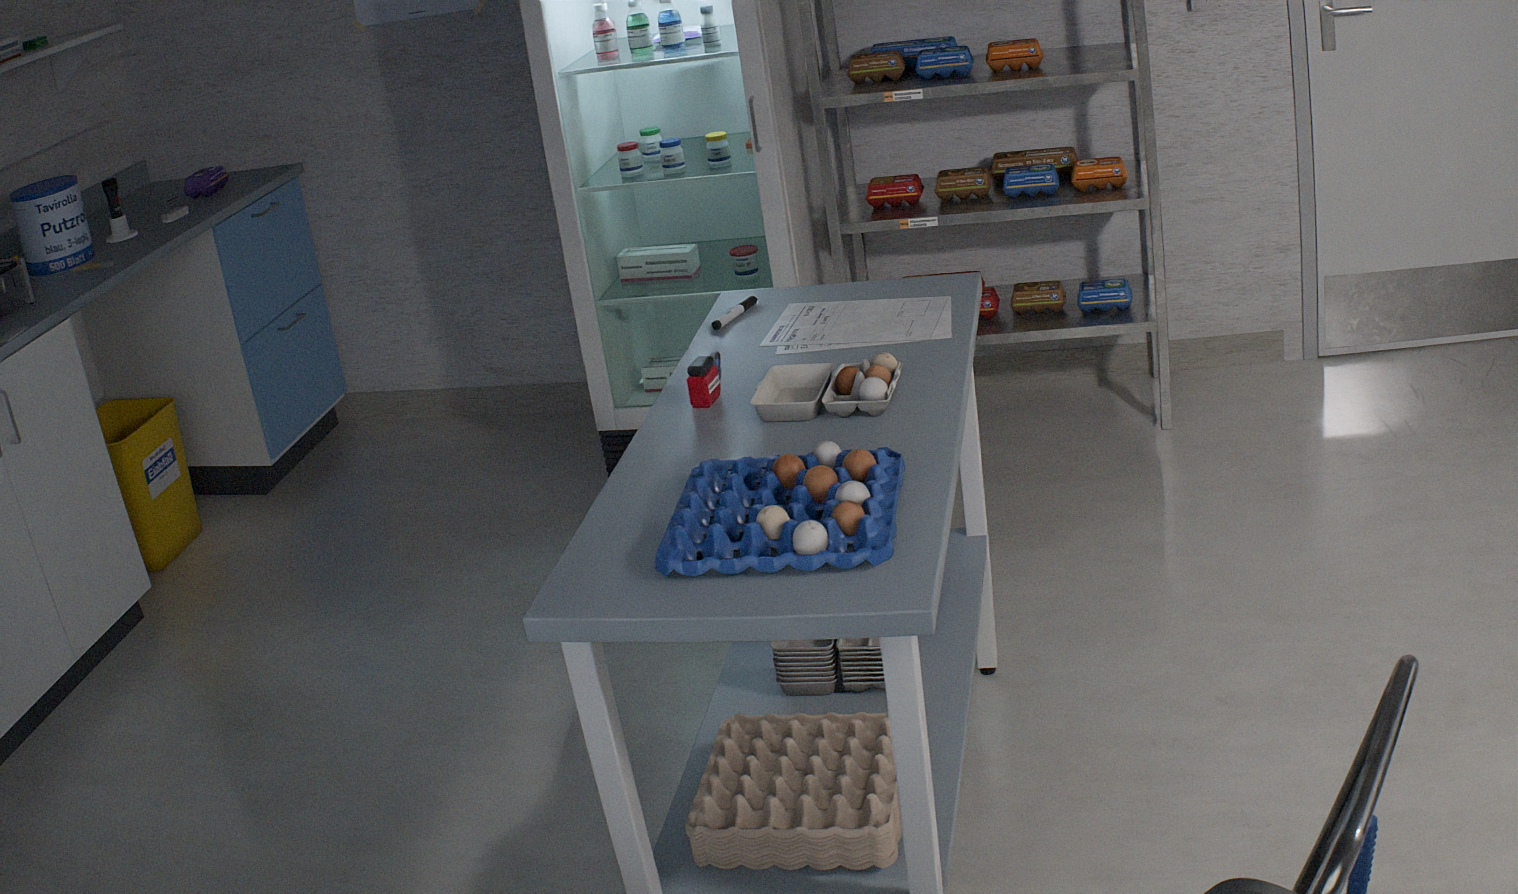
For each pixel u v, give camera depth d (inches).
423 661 130.47
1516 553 116.32
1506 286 158.30
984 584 113.97
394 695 125.06
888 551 69.68
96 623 131.08
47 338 129.39
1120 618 121.24
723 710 94.62
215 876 100.02
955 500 147.79
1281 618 115.95
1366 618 112.89
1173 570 127.14
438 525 158.42
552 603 70.49
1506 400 145.15
